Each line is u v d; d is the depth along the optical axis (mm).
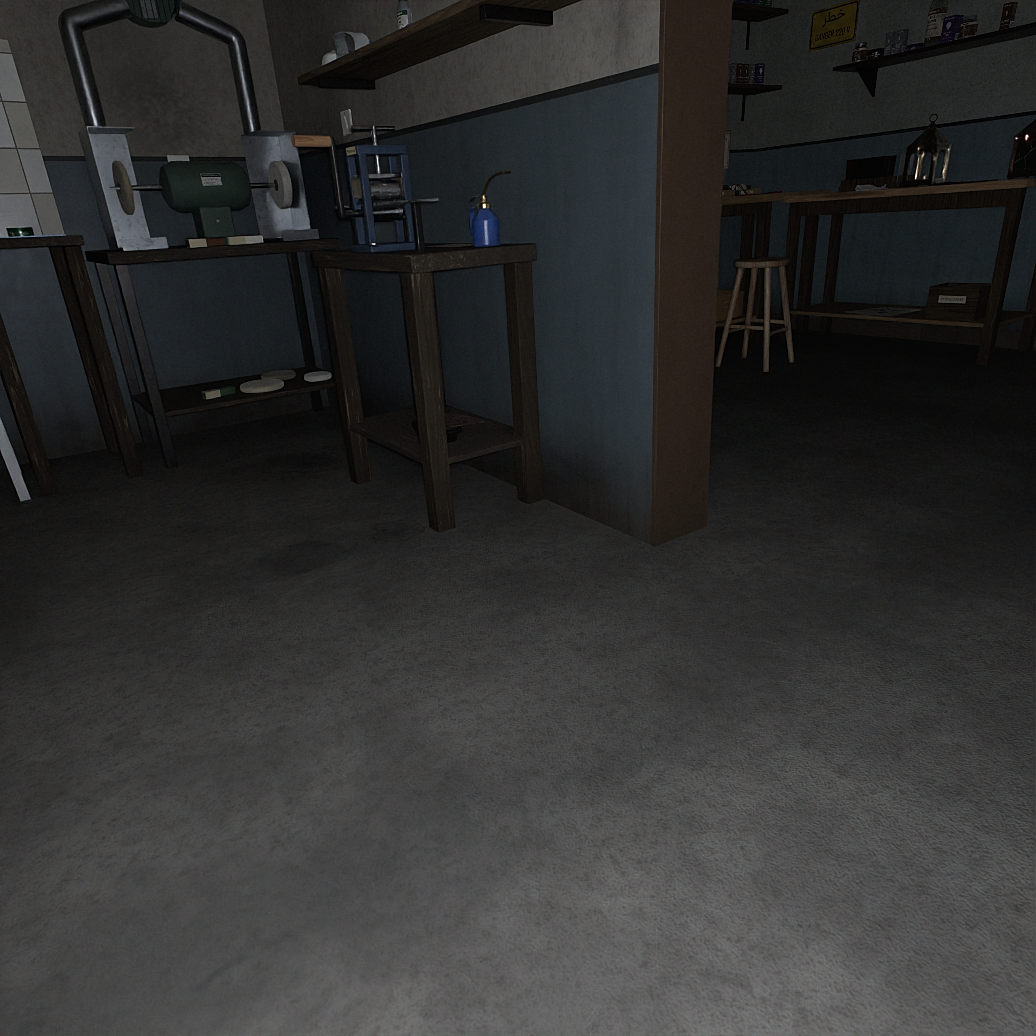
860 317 4237
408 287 1960
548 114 1938
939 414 3040
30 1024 915
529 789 1213
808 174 4779
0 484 2882
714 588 1800
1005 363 3791
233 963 965
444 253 1948
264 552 2150
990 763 1218
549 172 1992
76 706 1505
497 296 2336
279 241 3066
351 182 2127
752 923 974
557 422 2252
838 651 1527
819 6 4476
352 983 930
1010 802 1141
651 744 1296
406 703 1444
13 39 2761
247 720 1426
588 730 1340
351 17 2617
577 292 2024
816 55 4558
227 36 2999
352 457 2620
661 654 1550
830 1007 873
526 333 2191
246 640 1700
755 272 4058
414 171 2544
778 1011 871
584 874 1055
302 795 1232
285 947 981
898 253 4455
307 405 3743
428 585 1899
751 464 2614
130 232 2943
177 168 2799
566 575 1906
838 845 1081
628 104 1716
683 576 1866
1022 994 880
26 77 2807
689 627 1642
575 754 1283
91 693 1544
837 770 1217
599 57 1752
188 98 3107
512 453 2505
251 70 3210
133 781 1291
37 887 1099
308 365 3620
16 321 2979
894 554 1915
